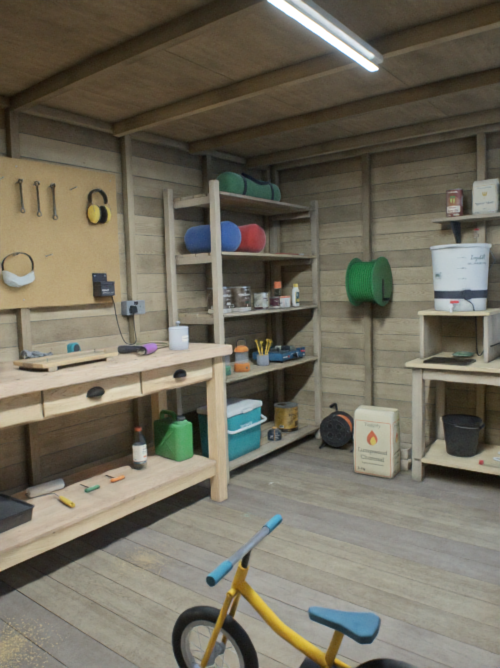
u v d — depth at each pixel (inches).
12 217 102.68
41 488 101.65
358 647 70.43
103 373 91.92
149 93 103.41
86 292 116.76
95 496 100.92
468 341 140.30
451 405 144.51
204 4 70.59
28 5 68.73
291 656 69.19
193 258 132.41
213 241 125.60
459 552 94.24
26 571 92.30
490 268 129.63
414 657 67.97
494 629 72.67
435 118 125.03
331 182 160.58
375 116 122.60
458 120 123.04
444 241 141.80
